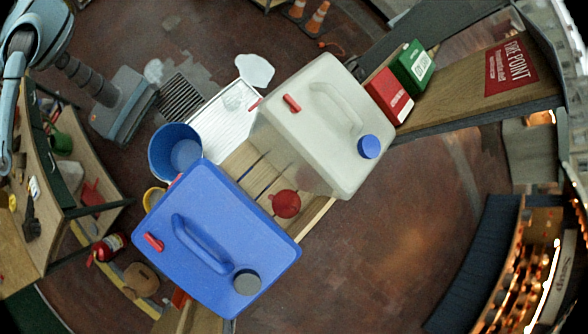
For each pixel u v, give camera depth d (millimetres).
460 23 497
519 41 229
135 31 1263
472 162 2465
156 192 1188
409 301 1905
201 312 631
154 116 1324
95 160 1011
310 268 1578
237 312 334
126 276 960
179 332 480
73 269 922
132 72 1067
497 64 325
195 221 331
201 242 331
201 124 1058
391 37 872
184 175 337
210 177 345
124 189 1218
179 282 310
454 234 2209
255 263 354
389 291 1807
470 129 2521
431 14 584
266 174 734
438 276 2088
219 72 1484
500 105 270
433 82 691
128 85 1058
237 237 349
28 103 337
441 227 2099
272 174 740
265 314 1439
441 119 469
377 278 1763
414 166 1975
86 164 980
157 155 839
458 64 580
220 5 1510
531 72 172
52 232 371
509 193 3417
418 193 1973
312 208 715
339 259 1655
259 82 1565
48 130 862
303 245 1576
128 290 889
